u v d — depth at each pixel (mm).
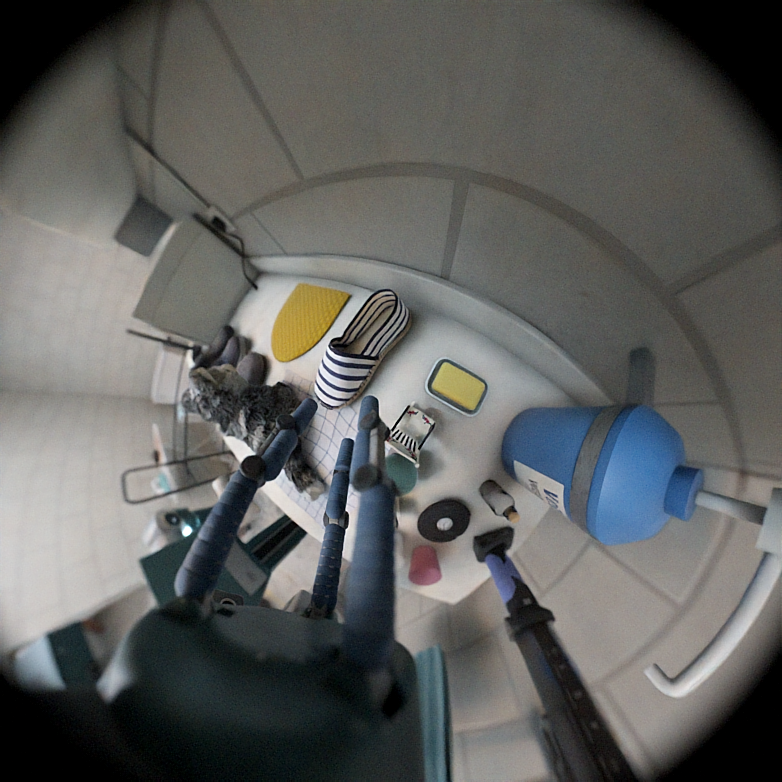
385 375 286
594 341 105
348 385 244
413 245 168
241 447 352
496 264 129
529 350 201
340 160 68
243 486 52
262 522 1364
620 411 58
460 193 75
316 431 303
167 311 204
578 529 187
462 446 250
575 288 83
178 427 1306
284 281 375
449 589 211
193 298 261
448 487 247
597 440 67
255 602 144
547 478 113
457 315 249
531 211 56
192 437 1413
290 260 290
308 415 119
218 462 1486
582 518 60
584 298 82
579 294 83
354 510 275
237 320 413
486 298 186
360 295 313
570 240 53
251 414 208
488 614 206
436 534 226
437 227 124
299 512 299
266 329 365
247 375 302
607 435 60
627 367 81
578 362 147
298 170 79
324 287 325
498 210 72
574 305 97
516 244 92
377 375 289
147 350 922
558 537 226
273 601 1269
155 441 796
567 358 152
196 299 271
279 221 177
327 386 238
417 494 257
